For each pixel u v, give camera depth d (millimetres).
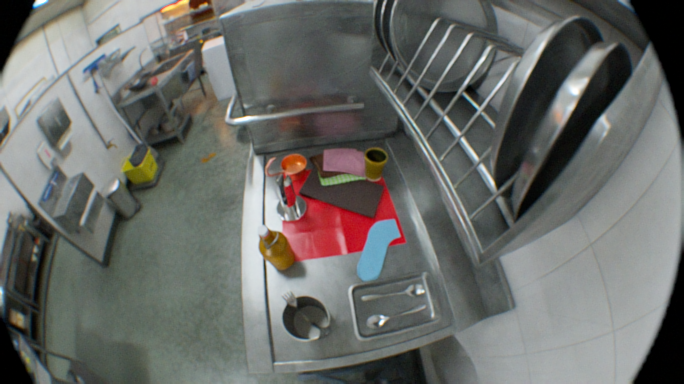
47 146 621
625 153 99
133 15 2282
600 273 169
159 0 2344
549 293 305
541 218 147
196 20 3973
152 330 1126
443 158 304
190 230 1678
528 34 258
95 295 1160
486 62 388
